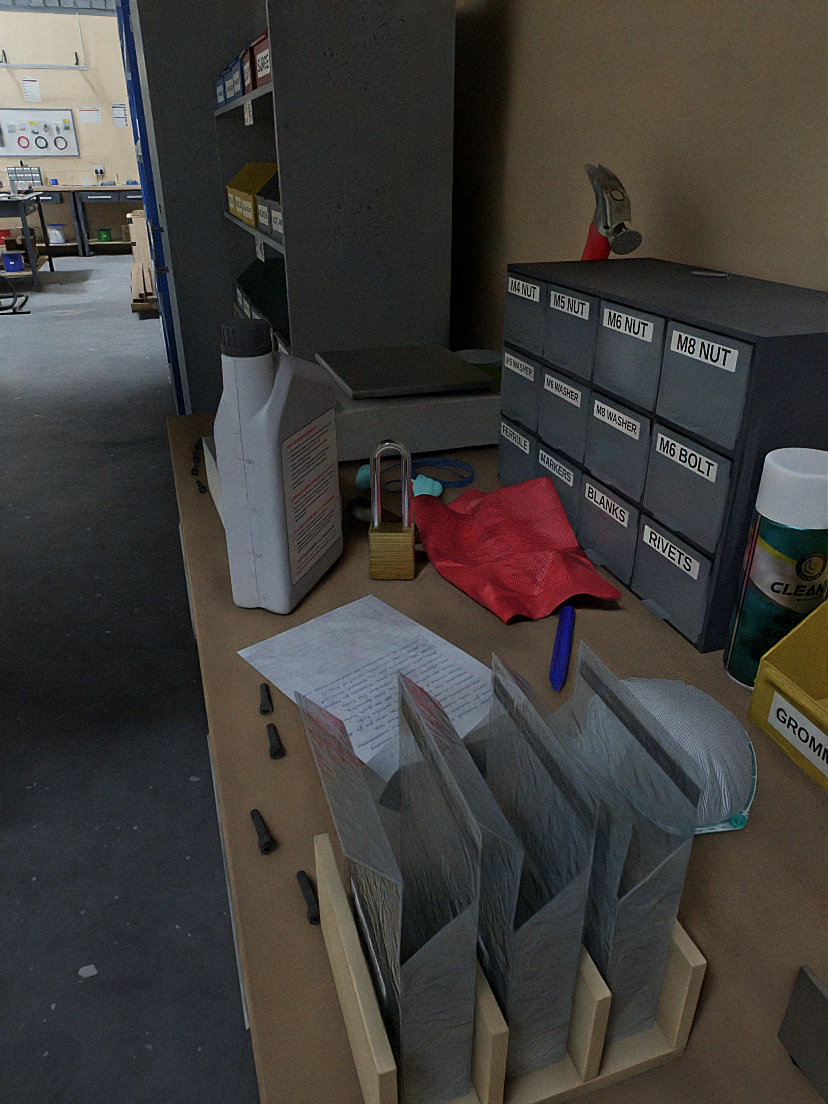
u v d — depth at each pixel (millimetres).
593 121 1130
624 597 759
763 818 506
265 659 665
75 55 10541
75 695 2076
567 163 1213
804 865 473
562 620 697
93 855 1601
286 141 1245
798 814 509
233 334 620
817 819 505
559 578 727
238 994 1335
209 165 2183
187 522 916
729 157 884
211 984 1352
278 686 631
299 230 1307
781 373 570
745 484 605
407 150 1306
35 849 1616
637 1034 372
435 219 1369
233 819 506
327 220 1314
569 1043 361
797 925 436
